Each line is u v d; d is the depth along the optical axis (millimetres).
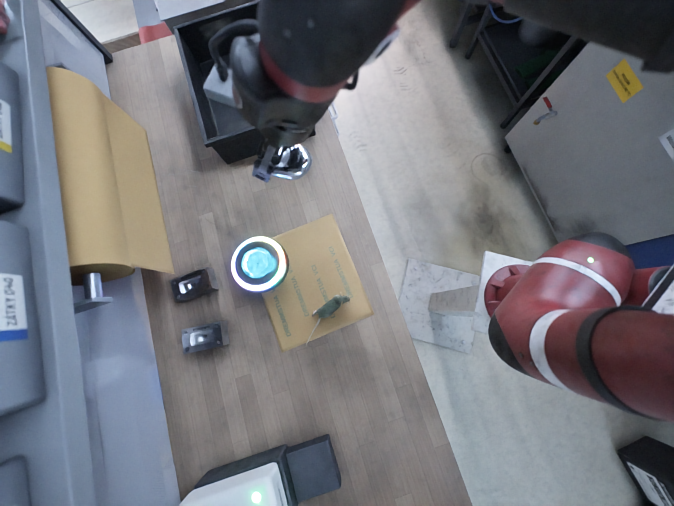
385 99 1851
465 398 1466
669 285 398
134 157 627
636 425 1409
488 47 1679
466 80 1855
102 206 489
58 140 482
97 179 499
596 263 441
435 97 1838
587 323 296
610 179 1154
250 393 690
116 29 2064
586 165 1233
